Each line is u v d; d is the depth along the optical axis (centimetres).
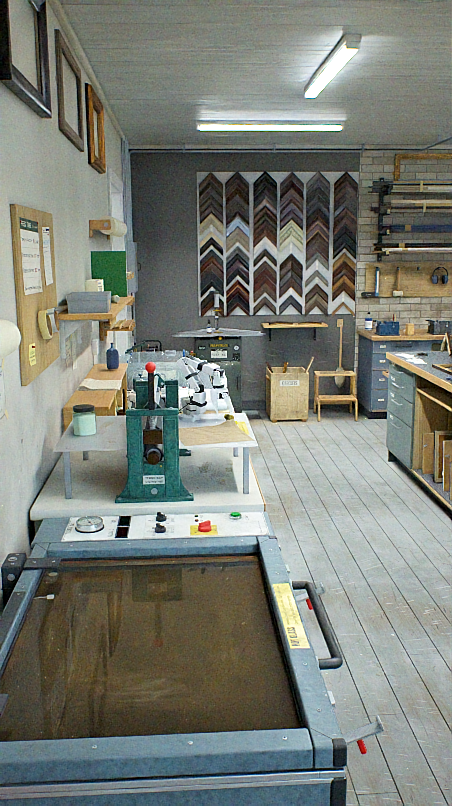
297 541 439.0
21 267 227.7
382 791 235.9
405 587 377.9
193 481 264.1
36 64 266.9
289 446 648.1
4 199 214.6
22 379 231.5
